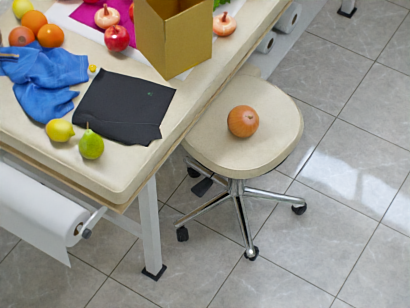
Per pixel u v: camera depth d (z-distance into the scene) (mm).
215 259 2766
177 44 2216
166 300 2678
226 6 2483
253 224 2845
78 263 2755
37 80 2282
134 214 2866
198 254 2777
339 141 3054
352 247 2796
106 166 2145
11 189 2189
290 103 2513
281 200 2787
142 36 2295
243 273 2736
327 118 3116
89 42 2397
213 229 2833
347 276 2733
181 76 2322
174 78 2319
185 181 2947
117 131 2187
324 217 2864
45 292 2693
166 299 2680
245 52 2432
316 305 2672
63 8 2474
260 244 2800
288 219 2858
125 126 2198
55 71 2281
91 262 2757
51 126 2152
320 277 2730
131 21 2406
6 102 2266
